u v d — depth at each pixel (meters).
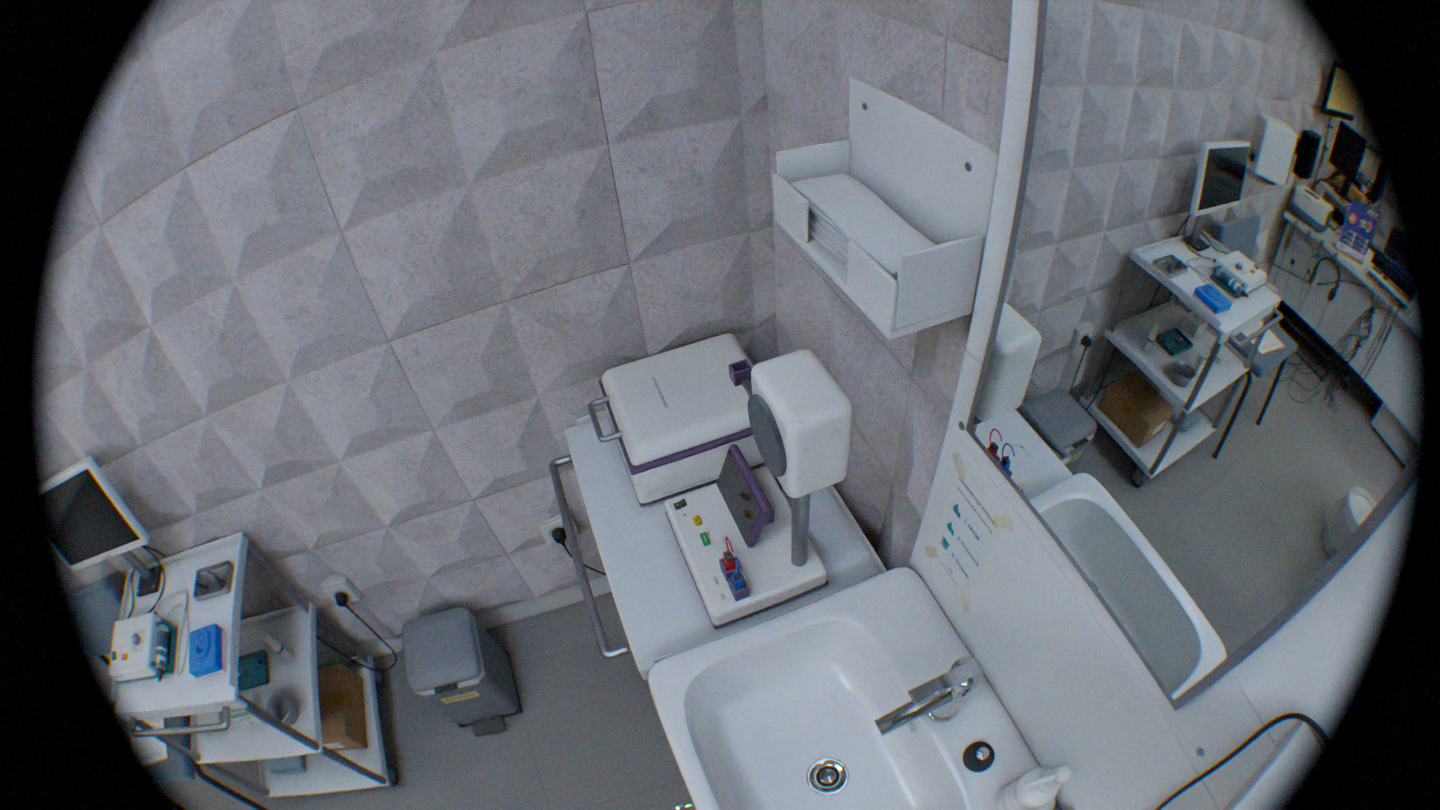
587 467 1.248
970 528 0.766
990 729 0.748
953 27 0.546
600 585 1.870
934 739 0.754
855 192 0.742
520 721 1.591
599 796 1.424
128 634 0.836
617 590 1.042
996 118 0.529
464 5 0.751
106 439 0.845
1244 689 0.338
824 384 0.723
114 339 0.768
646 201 1.107
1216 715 0.370
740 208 1.202
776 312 1.308
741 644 0.896
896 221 0.685
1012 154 0.493
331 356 1.047
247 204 0.773
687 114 1.031
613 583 1.052
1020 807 0.593
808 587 0.994
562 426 1.385
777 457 0.736
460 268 1.040
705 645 0.898
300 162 0.801
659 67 0.934
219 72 0.612
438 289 1.036
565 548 1.577
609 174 1.063
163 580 1.023
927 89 0.633
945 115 0.629
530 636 1.802
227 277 0.852
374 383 1.107
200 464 1.006
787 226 0.790
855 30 0.709
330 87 0.753
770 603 0.981
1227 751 0.351
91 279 0.661
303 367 1.031
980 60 0.537
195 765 0.970
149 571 1.011
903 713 0.699
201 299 0.848
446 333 1.128
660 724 1.585
